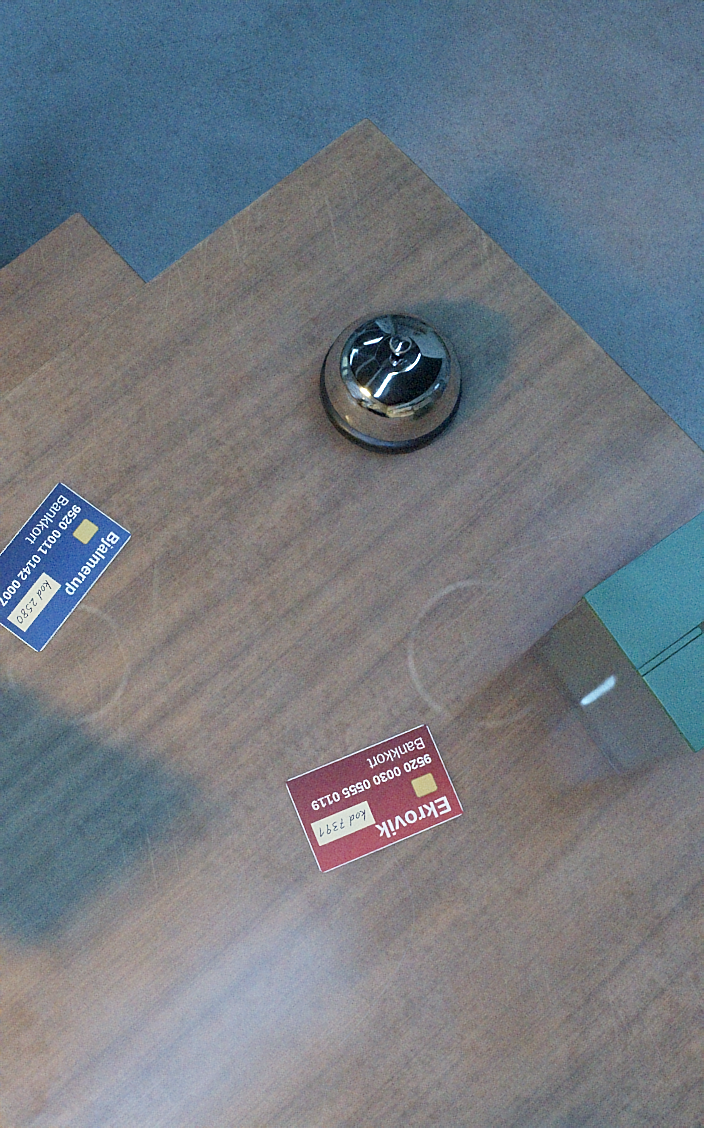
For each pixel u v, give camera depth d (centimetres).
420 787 68.4
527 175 183.0
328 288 75.5
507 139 184.4
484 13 189.8
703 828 68.9
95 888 66.1
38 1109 63.2
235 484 72.1
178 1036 64.5
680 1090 65.3
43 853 66.4
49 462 71.7
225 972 65.5
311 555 71.3
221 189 179.4
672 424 74.7
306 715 69.1
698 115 187.7
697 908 67.8
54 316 99.3
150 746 68.2
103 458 72.0
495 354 75.1
